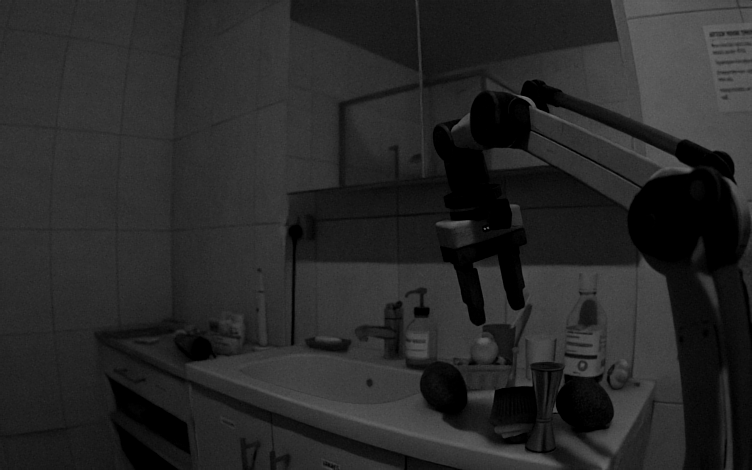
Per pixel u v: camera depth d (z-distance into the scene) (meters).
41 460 1.541
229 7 1.821
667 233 0.240
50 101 1.621
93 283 1.792
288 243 1.556
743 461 0.164
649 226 0.252
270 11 1.638
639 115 0.829
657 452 0.829
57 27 1.604
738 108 0.722
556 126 0.415
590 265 0.952
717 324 0.226
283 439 0.894
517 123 0.449
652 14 0.825
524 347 1.049
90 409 1.742
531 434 0.595
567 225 0.985
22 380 1.525
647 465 0.841
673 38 0.801
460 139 0.530
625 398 0.757
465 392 0.776
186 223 1.984
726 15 0.712
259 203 1.652
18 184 1.540
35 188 1.597
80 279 1.748
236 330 1.600
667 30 0.808
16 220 1.538
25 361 1.544
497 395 0.646
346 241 1.394
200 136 1.920
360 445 0.767
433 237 1.208
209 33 1.912
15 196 1.532
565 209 0.988
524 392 0.629
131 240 1.928
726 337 0.186
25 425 1.510
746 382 0.173
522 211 1.054
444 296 1.187
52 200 1.655
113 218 1.864
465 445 0.630
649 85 0.849
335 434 0.789
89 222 1.781
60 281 1.681
